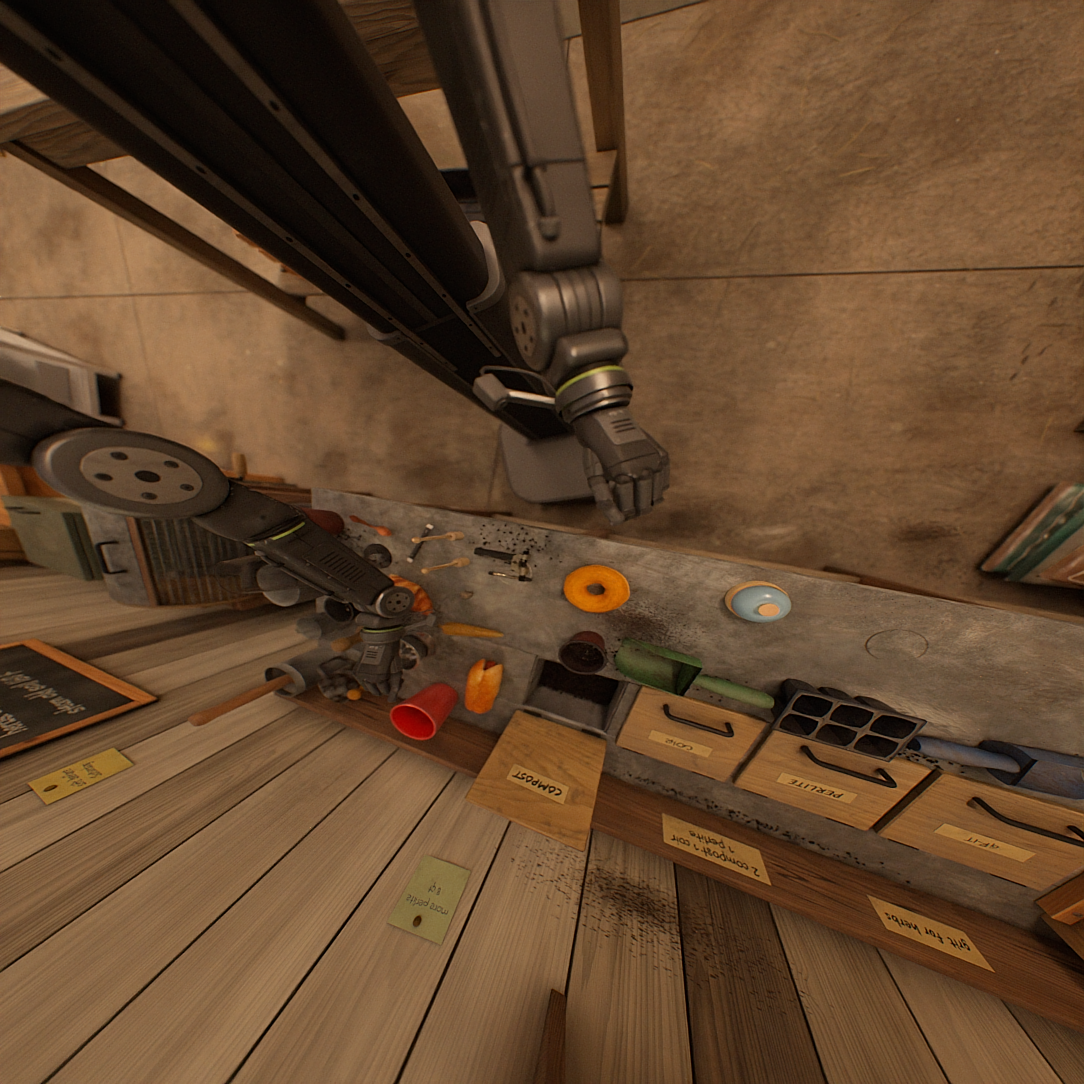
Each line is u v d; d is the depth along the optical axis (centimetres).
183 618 93.5
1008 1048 34.2
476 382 22.2
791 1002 35.1
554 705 60.1
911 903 44.4
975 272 79.8
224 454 183.5
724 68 82.2
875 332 88.3
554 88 15.1
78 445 20.9
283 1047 27.6
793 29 77.1
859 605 37.7
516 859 44.7
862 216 82.7
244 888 37.3
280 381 155.7
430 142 106.9
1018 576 86.6
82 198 159.0
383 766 55.9
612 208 93.4
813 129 80.8
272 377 156.5
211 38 16.9
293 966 32.1
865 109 77.4
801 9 75.9
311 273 32.4
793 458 102.6
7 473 99.3
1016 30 68.2
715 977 36.0
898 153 77.9
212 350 162.9
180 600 79.1
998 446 87.7
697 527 117.6
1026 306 79.0
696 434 108.8
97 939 31.9
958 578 99.0
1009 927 43.3
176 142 20.9
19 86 54.1
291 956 32.7
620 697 52.0
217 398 172.0
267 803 46.9
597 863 45.8
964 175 75.9
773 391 99.0
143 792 45.8
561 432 95.5
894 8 72.0
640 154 92.0
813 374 95.0
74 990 28.8
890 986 37.6
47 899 34.0
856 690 40.6
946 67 72.2
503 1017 31.0
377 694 46.3
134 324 174.3
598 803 52.1
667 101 87.2
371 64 21.3
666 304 100.6
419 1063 27.8
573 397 22.2
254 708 64.2
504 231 18.9
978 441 88.5
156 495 24.1
